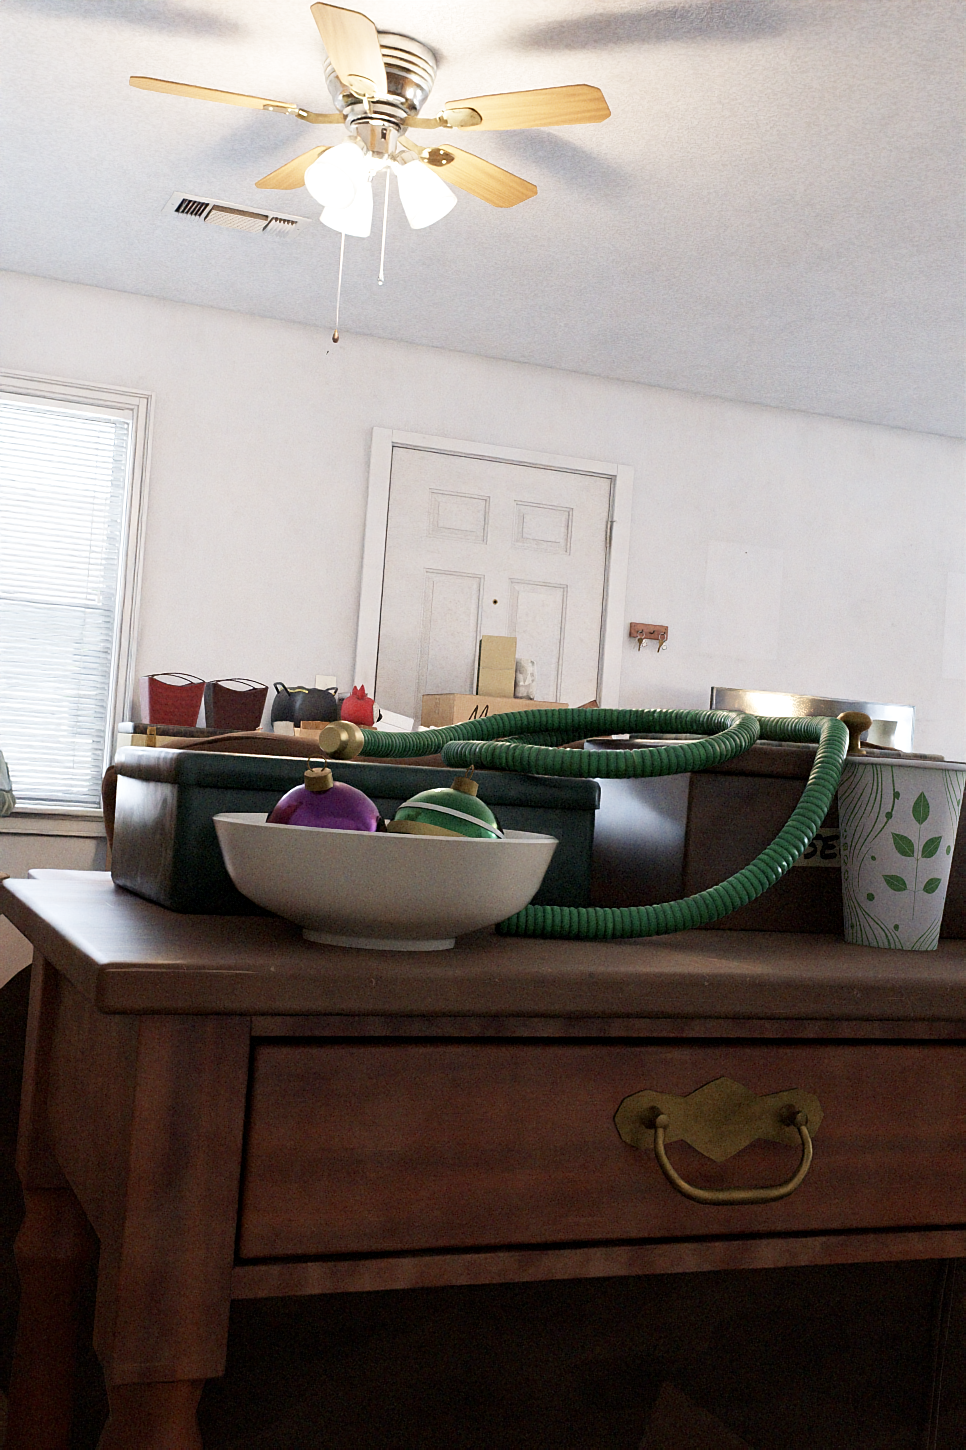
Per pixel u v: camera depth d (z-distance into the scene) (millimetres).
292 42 3617
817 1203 794
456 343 6051
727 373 6214
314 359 5952
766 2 3285
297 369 5928
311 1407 1203
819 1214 794
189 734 5363
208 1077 675
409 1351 1232
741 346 5823
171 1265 669
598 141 4048
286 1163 692
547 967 726
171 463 5750
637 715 1085
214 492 5808
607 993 728
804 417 6759
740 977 756
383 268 5201
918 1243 819
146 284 5576
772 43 3461
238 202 4682
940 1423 1430
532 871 752
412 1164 714
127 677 5671
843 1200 799
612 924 853
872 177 4163
